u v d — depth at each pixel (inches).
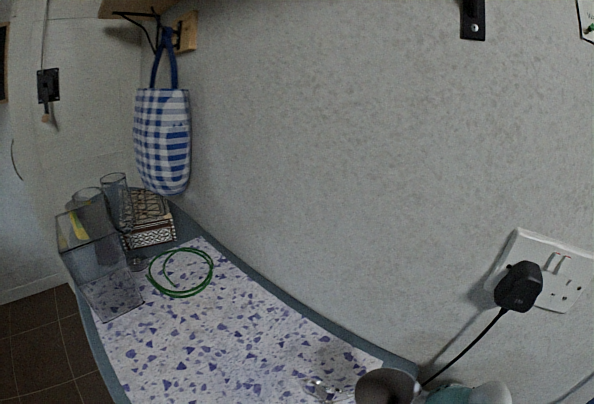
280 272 16.27
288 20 11.16
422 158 8.47
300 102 11.91
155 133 16.31
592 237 3.19
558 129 4.38
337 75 10.19
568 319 3.34
